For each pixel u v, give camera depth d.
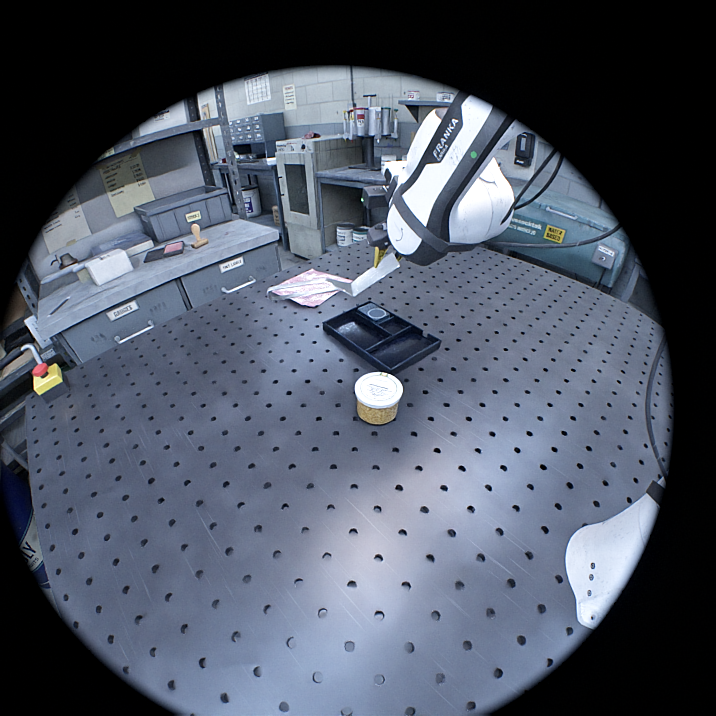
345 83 2.170
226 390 0.642
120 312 0.881
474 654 0.312
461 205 0.319
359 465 0.499
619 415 0.530
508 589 0.357
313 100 2.517
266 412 0.592
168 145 1.106
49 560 0.401
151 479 0.507
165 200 1.210
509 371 0.631
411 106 1.882
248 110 3.203
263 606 0.366
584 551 0.344
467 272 0.965
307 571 0.393
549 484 0.450
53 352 1.020
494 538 0.404
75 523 0.448
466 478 0.470
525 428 0.527
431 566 0.387
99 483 0.500
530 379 0.611
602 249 1.186
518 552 0.387
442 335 0.730
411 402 0.587
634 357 0.645
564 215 1.237
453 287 0.896
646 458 0.459
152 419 0.610
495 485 0.458
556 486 0.447
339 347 0.721
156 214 1.047
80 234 1.076
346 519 0.439
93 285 0.896
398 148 2.271
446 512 0.436
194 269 0.962
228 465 0.514
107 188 1.047
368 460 0.504
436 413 0.564
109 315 0.862
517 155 1.606
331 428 0.555
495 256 1.056
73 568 0.396
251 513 0.453
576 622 0.314
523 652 0.305
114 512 0.461
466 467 0.484
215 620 0.355
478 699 0.277
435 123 0.310
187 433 0.567
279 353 0.719
